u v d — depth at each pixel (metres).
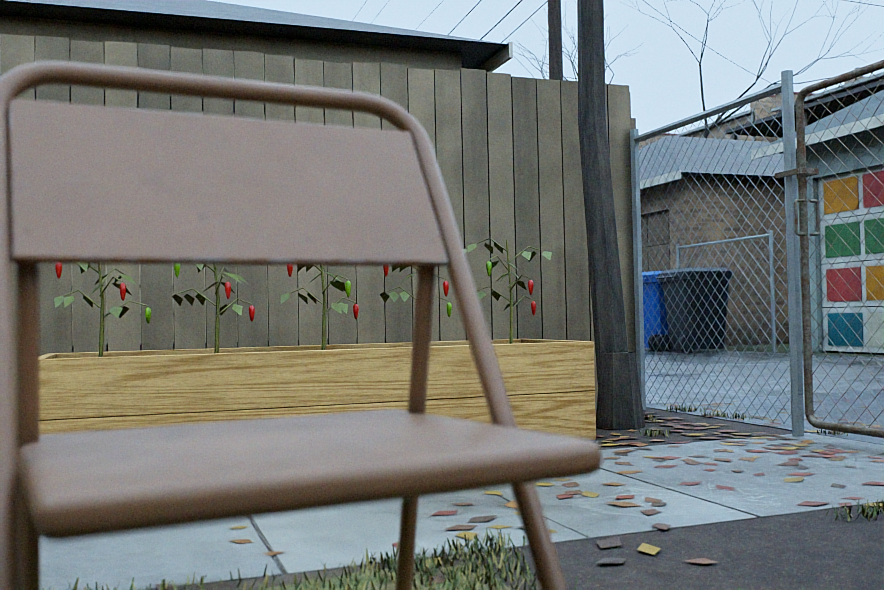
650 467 3.055
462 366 3.563
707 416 4.462
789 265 3.741
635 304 4.887
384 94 4.479
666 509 2.397
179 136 0.848
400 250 0.885
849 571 1.799
